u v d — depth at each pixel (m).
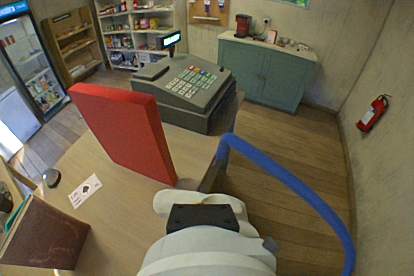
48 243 0.222
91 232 0.373
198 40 2.345
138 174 0.530
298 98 2.008
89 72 2.867
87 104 0.320
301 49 1.760
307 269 0.991
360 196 1.250
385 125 1.139
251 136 1.937
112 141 0.415
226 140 0.060
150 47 2.475
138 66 2.704
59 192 0.434
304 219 1.292
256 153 0.056
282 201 1.413
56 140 1.677
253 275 0.060
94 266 0.309
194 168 0.565
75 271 0.282
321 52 1.820
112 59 2.808
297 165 1.690
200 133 0.669
